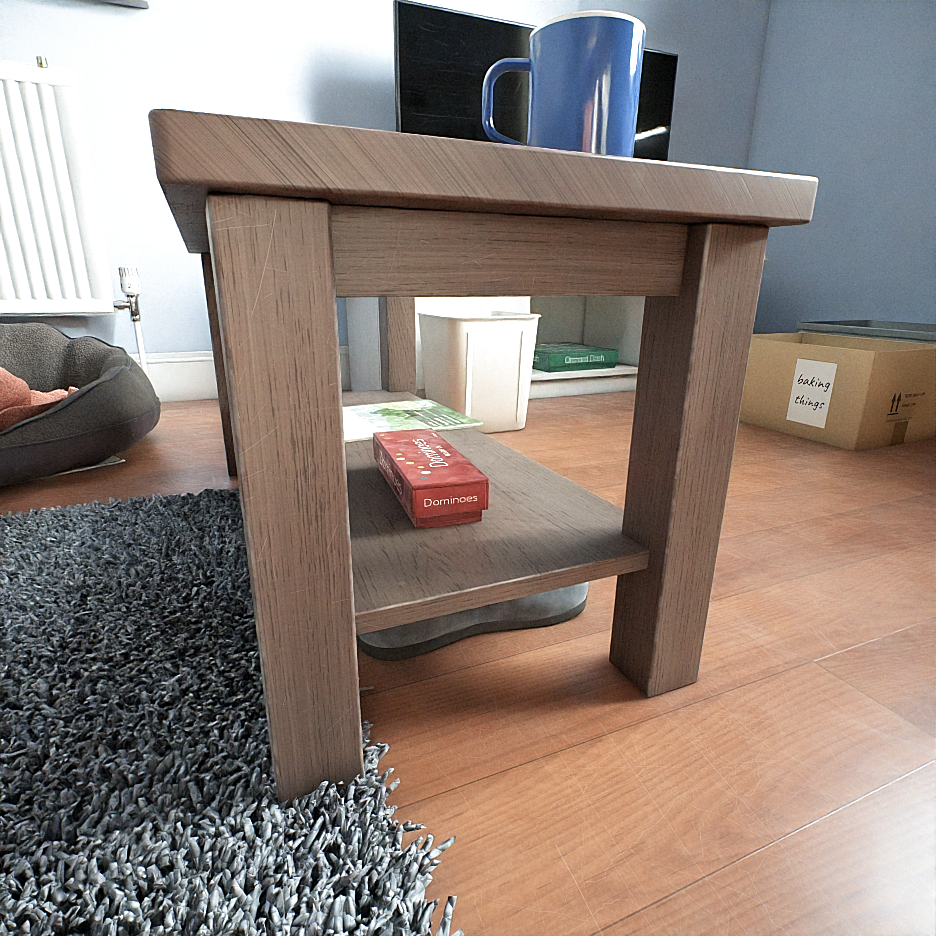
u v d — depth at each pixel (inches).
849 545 32.85
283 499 13.25
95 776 16.55
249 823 14.76
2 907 12.89
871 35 74.80
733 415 18.26
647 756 18.19
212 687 19.97
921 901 13.99
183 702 19.24
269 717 14.80
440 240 13.76
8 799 15.94
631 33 15.39
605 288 15.96
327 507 13.73
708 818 16.11
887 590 28.09
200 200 12.31
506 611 24.26
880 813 16.30
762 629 24.86
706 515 19.09
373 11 66.48
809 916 13.64
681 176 14.08
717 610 26.27
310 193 11.16
